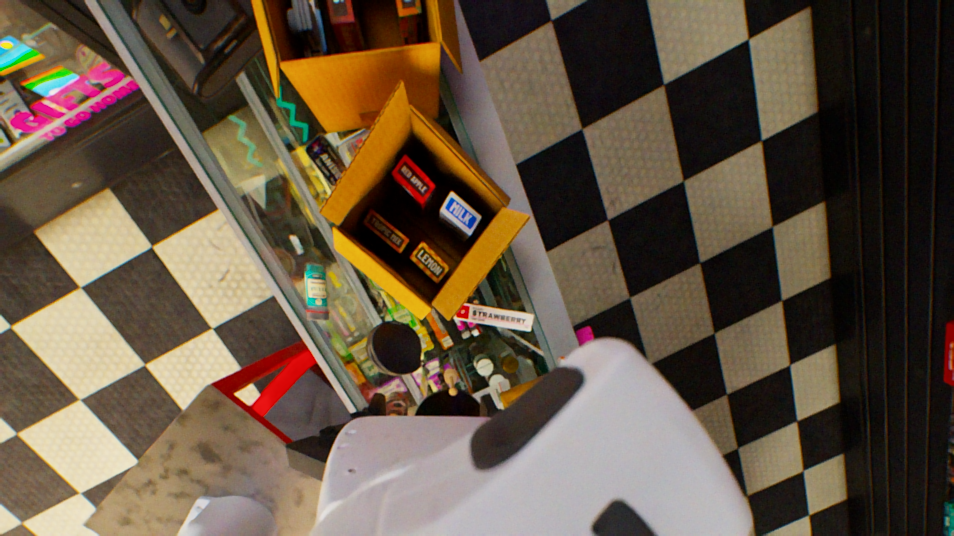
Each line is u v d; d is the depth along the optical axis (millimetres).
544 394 89
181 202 1307
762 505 2055
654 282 1565
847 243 1506
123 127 1058
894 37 1132
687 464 87
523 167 1370
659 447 84
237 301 1436
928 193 1217
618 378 79
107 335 1434
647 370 82
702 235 1517
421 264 490
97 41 805
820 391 1832
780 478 2000
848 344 1690
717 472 91
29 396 1484
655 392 82
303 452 206
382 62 376
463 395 662
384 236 494
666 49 1287
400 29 440
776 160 1445
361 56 362
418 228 576
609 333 1624
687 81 1325
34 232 1296
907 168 1243
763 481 1996
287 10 406
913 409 1559
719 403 1801
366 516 91
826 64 1312
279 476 778
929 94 1117
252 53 477
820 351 1755
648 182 1428
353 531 87
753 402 1817
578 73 1286
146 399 1532
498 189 454
